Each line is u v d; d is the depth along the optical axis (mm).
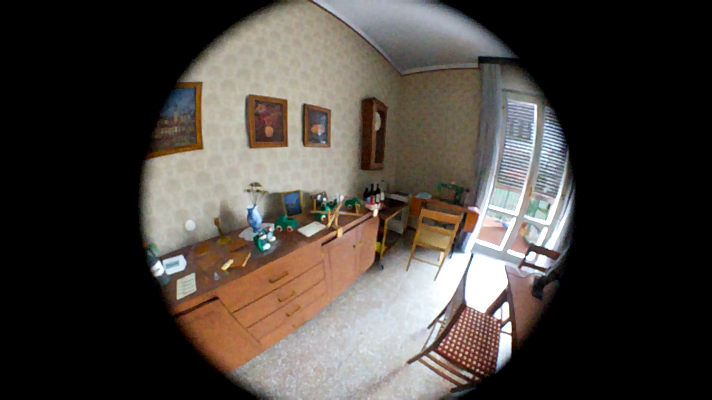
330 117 1103
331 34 812
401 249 1981
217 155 592
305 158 1060
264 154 810
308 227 848
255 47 502
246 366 518
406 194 2191
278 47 600
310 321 977
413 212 1913
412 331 907
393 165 2309
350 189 1593
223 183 656
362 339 865
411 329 925
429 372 580
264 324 568
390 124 1922
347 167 1463
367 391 506
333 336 877
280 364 609
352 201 1202
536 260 1208
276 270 590
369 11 726
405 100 1949
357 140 1472
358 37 1016
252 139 713
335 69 990
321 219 943
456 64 1291
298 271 699
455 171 1795
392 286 1373
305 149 1037
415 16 710
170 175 409
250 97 612
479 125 1414
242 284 463
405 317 1035
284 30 560
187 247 512
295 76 778
